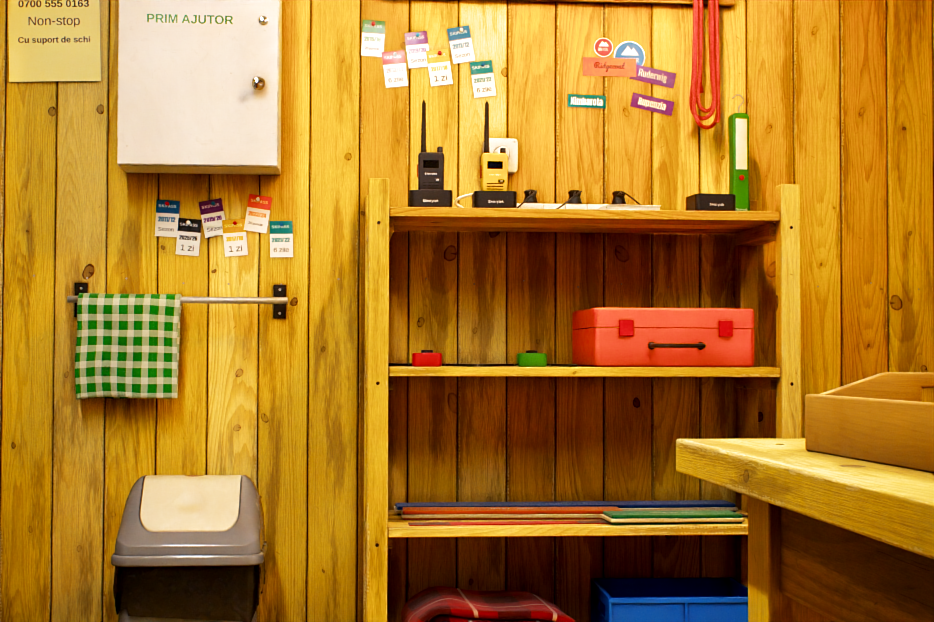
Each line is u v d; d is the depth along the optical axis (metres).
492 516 3.130
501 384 3.376
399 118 3.373
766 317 3.438
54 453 3.279
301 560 3.321
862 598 0.977
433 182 3.096
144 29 3.177
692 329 3.096
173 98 3.178
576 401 3.391
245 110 3.191
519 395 3.379
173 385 3.232
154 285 3.311
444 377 3.364
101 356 3.216
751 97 3.451
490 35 3.399
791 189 3.073
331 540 3.328
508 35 3.405
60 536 3.274
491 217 3.023
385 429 2.979
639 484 3.398
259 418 3.322
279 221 3.337
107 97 3.317
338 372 3.342
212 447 3.311
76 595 3.273
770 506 1.160
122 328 3.220
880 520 0.792
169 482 3.101
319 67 3.360
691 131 3.437
